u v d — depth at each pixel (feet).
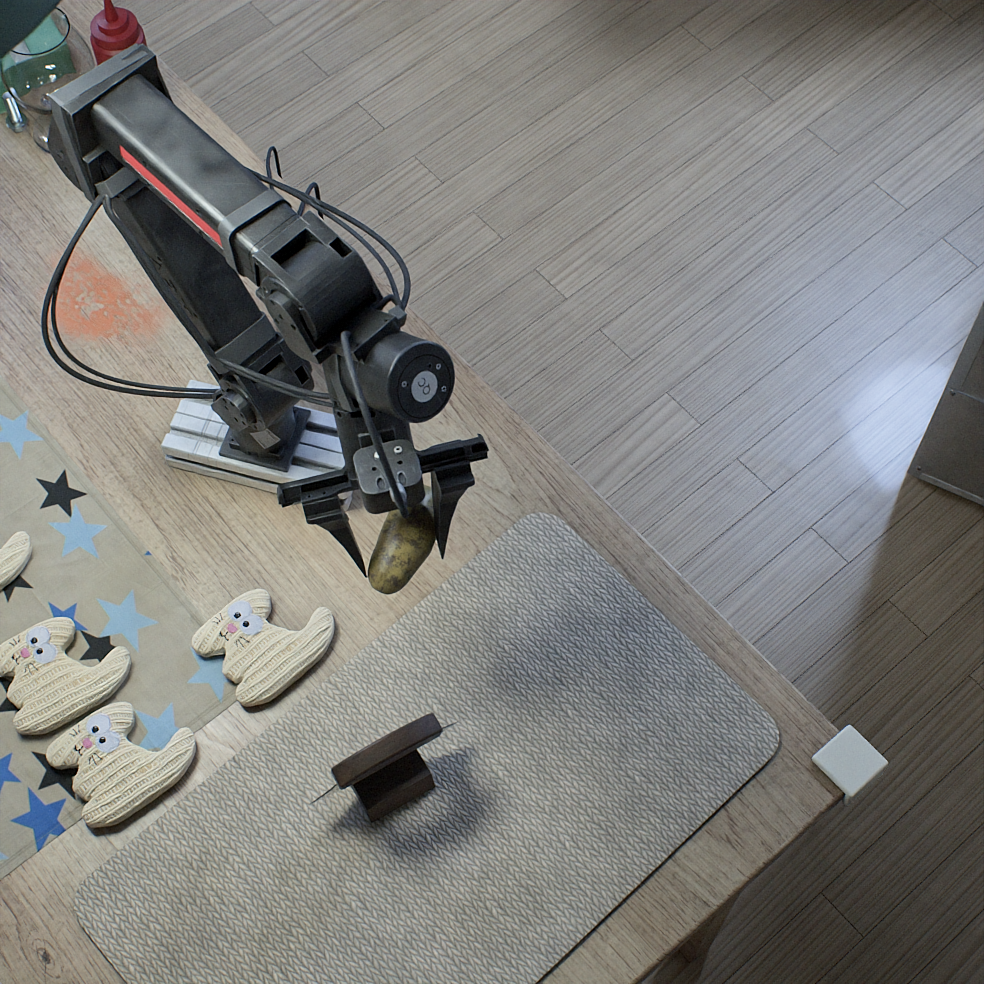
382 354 3.950
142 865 4.658
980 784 7.177
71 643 5.000
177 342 5.539
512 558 5.133
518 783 4.779
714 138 8.948
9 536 5.177
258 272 4.140
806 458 7.973
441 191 8.764
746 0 9.449
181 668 4.962
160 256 4.509
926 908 6.913
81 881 4.649
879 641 7.506
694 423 8.067
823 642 7.502
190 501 5.243
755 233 8.635
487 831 4.709
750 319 8.369
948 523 7.802
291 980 4.504
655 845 4.691
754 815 4.749
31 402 5.422
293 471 5.146
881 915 6.898
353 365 3.793
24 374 5.475
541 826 4.717
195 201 4.040
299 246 4.066
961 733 7.291
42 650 4.896
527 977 4.510
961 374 7.078
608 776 4.790
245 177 4.072
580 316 8.375
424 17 9.376
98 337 5.548
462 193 8.758
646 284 8.473
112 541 5.170
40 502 5.237
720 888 4.645
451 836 4.702
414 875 4.647
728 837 4.717
